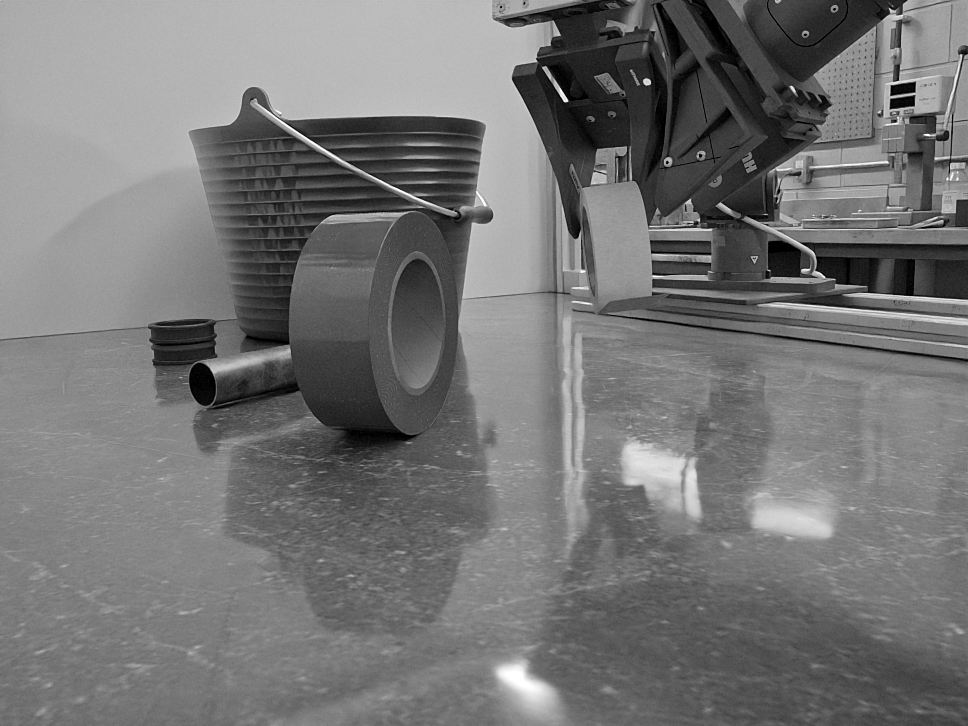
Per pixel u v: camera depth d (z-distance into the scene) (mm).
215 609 289
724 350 780
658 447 469
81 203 1035
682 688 233
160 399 638
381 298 459
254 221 865
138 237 1073
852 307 935
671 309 982
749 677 237
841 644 253
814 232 2716
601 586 297
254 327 920
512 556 326
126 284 1073
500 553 329
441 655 254
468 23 1274
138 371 762
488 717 222
